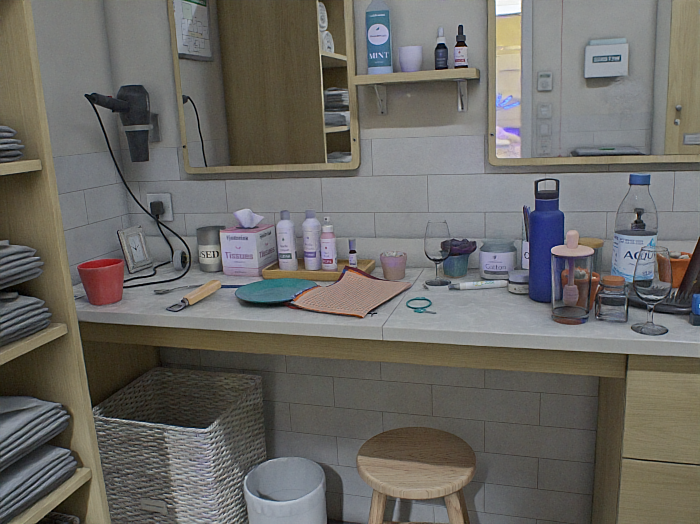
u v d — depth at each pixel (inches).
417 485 54.59
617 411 49.26
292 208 70.19
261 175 70.37
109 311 56.64
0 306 40.81
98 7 70.49
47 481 43.66
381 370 71.60
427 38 61.65
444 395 70.01
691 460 44.88
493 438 69.47
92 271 57.23
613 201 60.06
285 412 76.80
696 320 45.12
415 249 66.42
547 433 67.47
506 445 69.21
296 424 76.73
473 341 46.97
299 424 76.61
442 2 60.45
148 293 62.05
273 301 54.67
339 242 68.79
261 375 76.57
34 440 42.41
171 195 74.44
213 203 73.01
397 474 56.55
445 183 64.48
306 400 75.50
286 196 70.07
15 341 41.27
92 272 57.26
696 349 42.36
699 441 44.40
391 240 66.97
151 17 69.87
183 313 54.90
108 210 73.12
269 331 52.01
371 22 60.11
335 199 68.43
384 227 67.52
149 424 62.28
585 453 66.72
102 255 72.27
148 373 75.52
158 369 76.71
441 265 65.98
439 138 63.59
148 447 63.27
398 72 63.26
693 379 43.55
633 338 43.56
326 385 74.20
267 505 63.18
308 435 76.59
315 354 52.58
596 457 64.96
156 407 77.34
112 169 73.65
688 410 44.14
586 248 46.44
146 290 63.22
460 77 57.48
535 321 48.15
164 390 77.22
